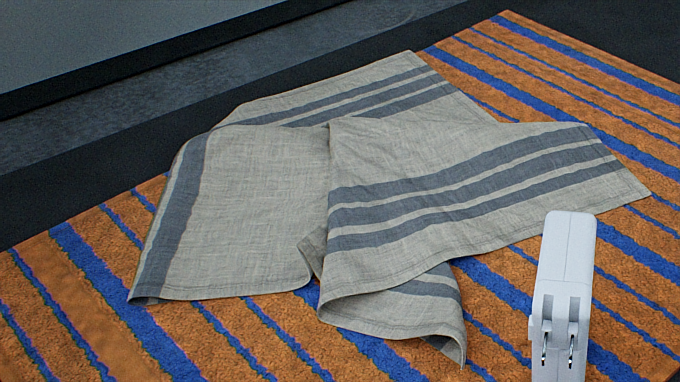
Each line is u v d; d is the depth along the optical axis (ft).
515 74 2.266
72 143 2.066
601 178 1.878
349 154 1.847
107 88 2.280
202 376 1.440
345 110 2.120
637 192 1.836
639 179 1.880
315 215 1.781
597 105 2.134
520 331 1.516
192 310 1.567
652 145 1.988
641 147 1.981
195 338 1.511
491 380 1.427
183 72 2.346
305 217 1.775
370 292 1.590
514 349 1.482
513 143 1.929
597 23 2.536
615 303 1.570
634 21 2.544
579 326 1.154
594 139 1.986
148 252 1.660
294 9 2.637
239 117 2.066
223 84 2.290
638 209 1.794
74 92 2.241
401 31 2.507
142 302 1.579
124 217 1.791
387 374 1.440
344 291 1.544
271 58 2.406
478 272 1.642
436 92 2.187
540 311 1.147
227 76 2.325
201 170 1.833
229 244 1.705
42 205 1.849
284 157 1.880
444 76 2.261
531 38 2.434
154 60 2.378
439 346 1.483
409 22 2.555
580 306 1.142
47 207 1.843
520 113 2.108
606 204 1.803
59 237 1.740
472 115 2.095
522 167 1.885
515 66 2.301
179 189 1.798
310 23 2.584
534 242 1.712
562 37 2.437
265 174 1.861
